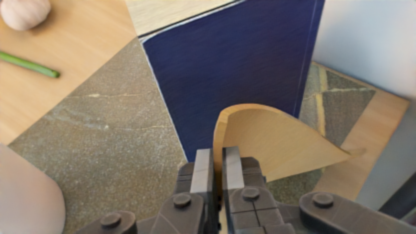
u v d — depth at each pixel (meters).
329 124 0.336
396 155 0.426
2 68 0.418
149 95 0.376
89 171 0.333
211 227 0.106
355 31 0.328
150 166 0.329
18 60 0.410
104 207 0.312
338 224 0.079
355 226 0.078
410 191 0.281
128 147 0.343
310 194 0.092
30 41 0.439
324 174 0.310
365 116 0.338
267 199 0.092
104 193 0.319
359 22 0.319
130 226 0.088
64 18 0.458
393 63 0.329
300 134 0.201
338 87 0.358
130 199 0.313
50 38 0.440
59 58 0.420
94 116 0.367
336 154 0.234
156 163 0.330
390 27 0.304
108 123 0.361
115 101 0.376
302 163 0.233
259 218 0.084
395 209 0.314
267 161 0.215
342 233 0.077
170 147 0.338
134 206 0.309
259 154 0.202
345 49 0.351
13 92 0.397
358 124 0.334
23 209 0.253
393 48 0.318
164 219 0.089
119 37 0.431
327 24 0.342
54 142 0.354
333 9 0.325
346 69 0.370
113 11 0.458
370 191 0.526
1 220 0.237
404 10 0.287
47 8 0.447
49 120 0.370
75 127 0.362
